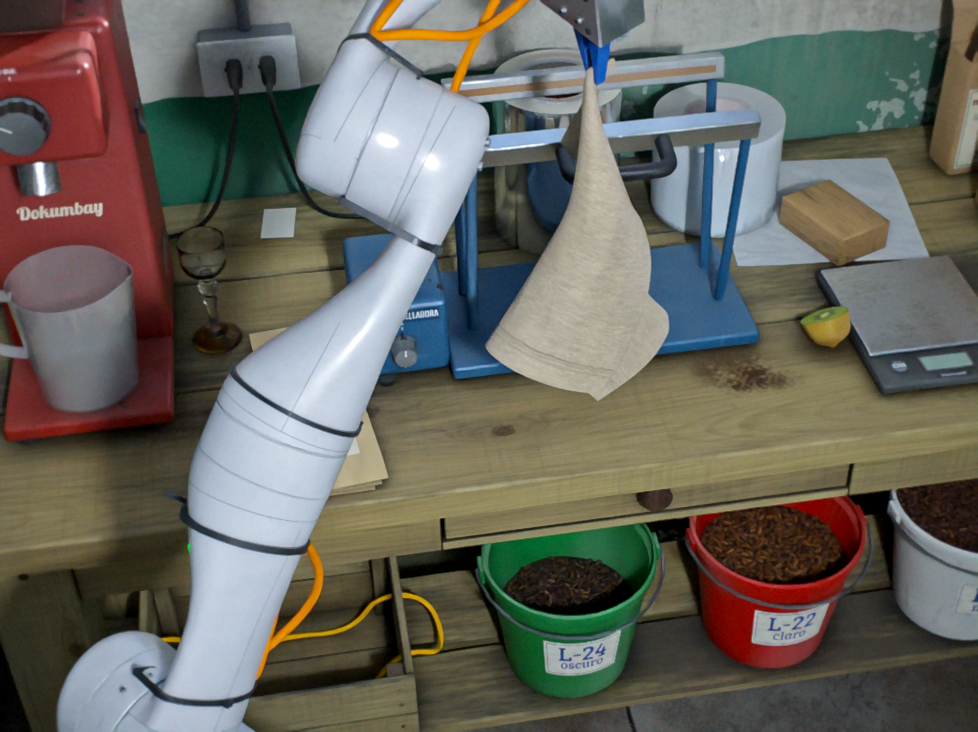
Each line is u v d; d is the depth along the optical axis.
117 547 1.427
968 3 1.799
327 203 1.860
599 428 1.522
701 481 1.505
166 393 1.532
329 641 2.041
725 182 1.733
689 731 2.190
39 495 1.462
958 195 1.847
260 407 0.912
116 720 0.949
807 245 1.767
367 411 1.549
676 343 1.596
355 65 0.890
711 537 2.002
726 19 1.844
